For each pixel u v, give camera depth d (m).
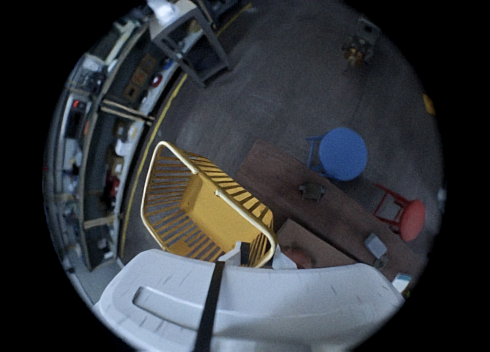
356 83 0.905
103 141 1.468
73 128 0.794
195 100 1.331
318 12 0.887
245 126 1.200
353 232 0.365
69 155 1.000
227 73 1.227
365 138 0.928
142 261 0.078
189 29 1.097
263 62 1.126
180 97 1.385
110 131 1.504
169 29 0.543
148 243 1.628
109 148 1.411
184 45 1.169
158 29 0.535
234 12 1.170
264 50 1.114
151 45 1.211
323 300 0.055
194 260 0.092
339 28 0.856
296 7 0.952
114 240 1.779
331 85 0.977
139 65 1.145
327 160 0.639
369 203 0.936
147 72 1.344
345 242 0.372
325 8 0.843
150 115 1.525
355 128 0.949
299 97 1.064
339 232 0.378
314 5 0.877
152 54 1.331
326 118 1.014
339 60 0.925
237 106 1.212
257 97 1.160
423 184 0.728
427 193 0.705
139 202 1.627
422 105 0.651
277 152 0.424
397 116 0.802
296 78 1.058
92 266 1.402
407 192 0.806
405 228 0.499
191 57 1.056
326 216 0.390
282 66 1.082
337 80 0.956
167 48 0.679
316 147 1.051
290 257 0.363
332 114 0.998
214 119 1.277
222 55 0.974
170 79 1.431
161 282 0.065
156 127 1.491
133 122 1.414
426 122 0.659
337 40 0.894
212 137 1.288
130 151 1.432
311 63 1.006
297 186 0.412
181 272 0.077
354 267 0.076
